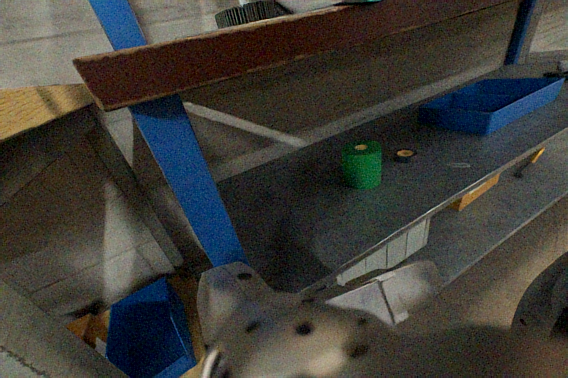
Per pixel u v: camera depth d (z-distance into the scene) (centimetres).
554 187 100.0
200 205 24.2
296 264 46.4
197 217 24.5
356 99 102.2
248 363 5.5
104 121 65.1
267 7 21.1
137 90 15.0
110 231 76.6
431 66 115.6
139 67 14.6
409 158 68.9
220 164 85.2
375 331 6.1
